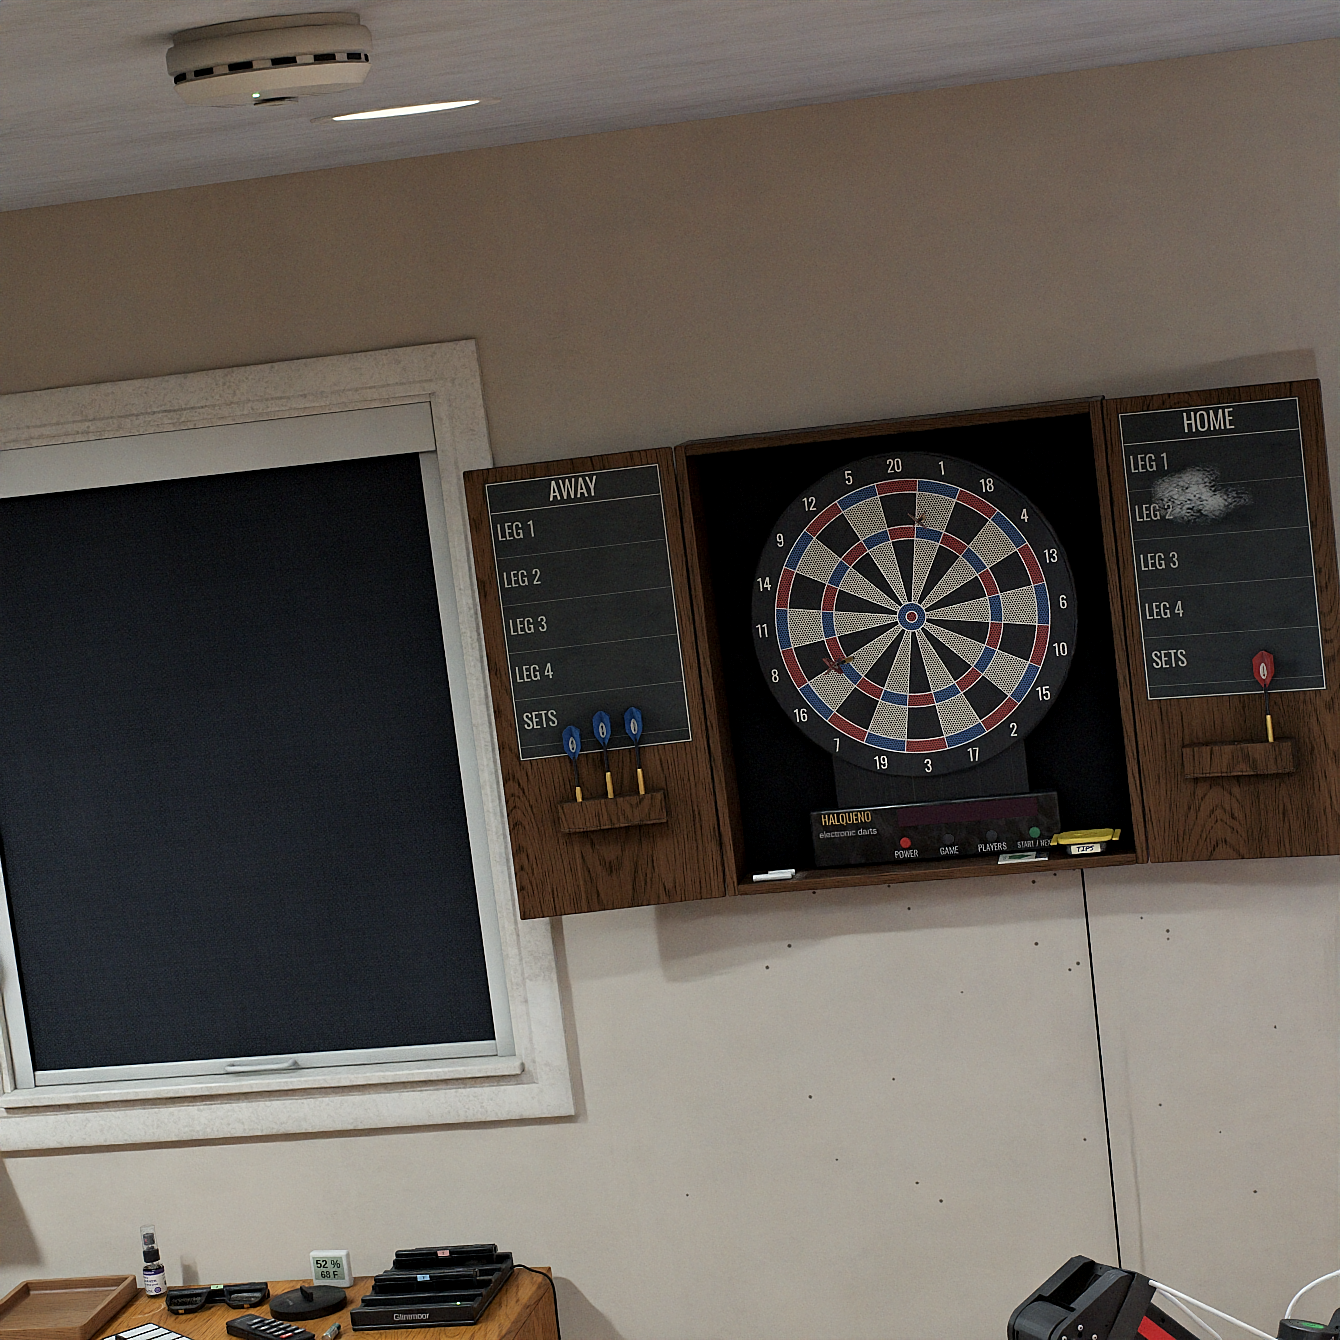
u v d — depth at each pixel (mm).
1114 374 4458
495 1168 4810
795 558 4543
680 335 4569
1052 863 4475
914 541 4506
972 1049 4640
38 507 4829
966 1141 4662
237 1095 4862
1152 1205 4622
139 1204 4934
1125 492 4374
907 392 4518
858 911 4642
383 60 2566
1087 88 4407
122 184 4311
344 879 4821
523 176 4579
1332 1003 4528
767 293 4536
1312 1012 4535
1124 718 4425
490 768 4707
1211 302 4417
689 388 4578
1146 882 4554
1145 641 4398
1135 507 4372
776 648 4568
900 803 4570
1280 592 4319
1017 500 4470
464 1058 4819
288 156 4086
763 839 4646
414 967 4820
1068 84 4411
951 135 4453
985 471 4482
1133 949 4572
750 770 4635
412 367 4638
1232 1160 4589
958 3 2723
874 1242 4712
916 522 4362
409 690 4757
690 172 4532
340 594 4756
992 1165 4659
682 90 3636
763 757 4628
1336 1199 4568
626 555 4513
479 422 4627
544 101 3508
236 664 4804
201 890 4868
